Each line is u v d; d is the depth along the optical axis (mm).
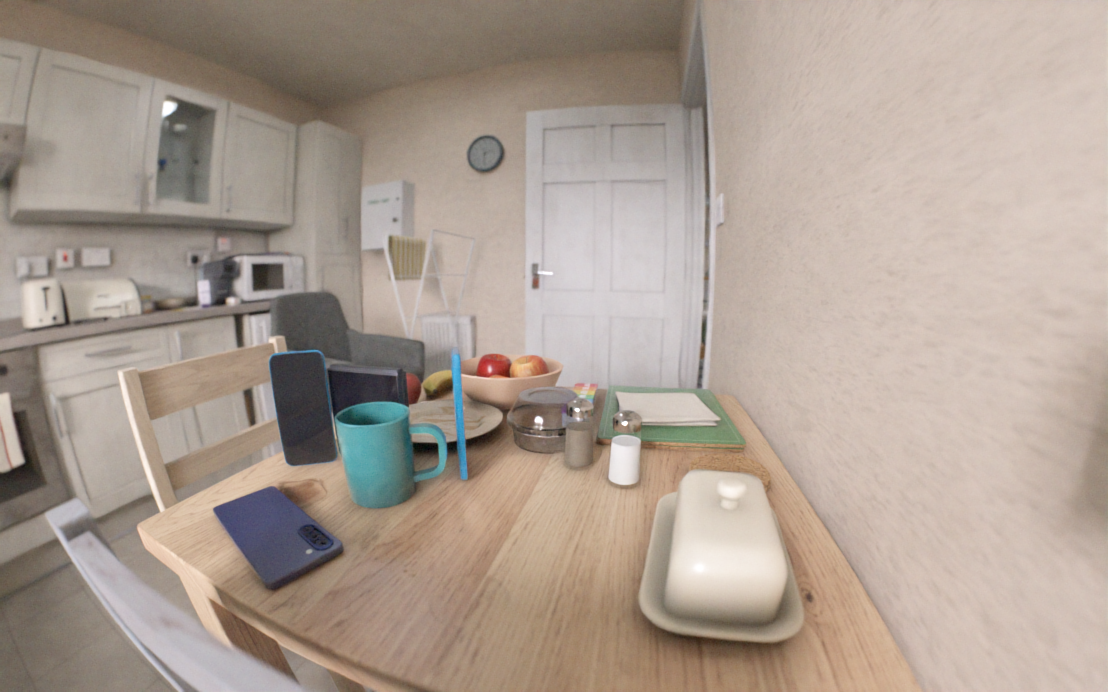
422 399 751
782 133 525
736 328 888
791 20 409
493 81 2291
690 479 331
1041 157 108
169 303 1510
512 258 2477
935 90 182
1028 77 100
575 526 358
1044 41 81
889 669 158
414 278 2225
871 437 300
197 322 1422
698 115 1943
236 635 299
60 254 978
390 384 439
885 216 279
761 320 687
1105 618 53
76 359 866
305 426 443
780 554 221
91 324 903
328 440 459
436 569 289
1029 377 130
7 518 521
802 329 489
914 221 238
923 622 177
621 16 1713
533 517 373
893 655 167
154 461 491
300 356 429
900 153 243
